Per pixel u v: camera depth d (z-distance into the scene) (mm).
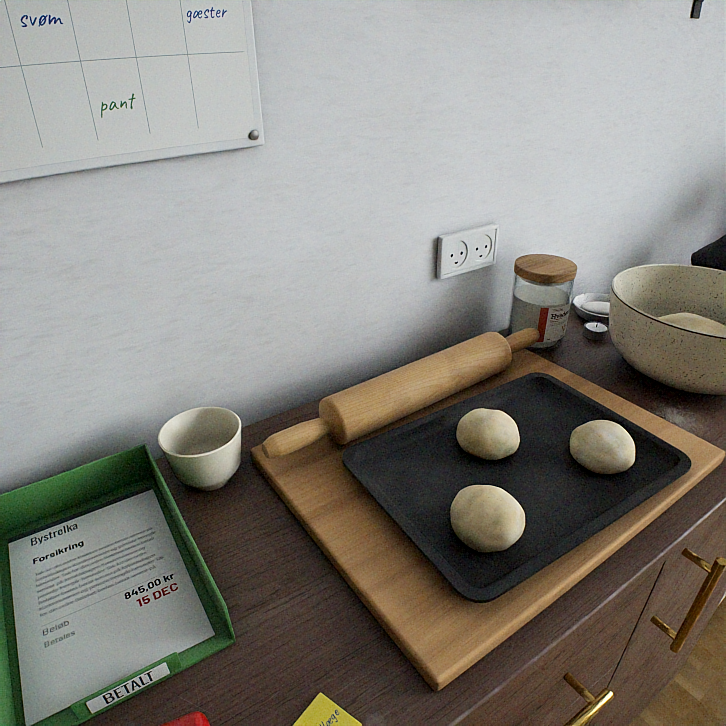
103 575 481
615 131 869
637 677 794
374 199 667
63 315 522
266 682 400
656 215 1050
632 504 498
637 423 634
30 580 475
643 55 829
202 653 416
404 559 476
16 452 552
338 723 369
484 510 468
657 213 1049
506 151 754
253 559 501
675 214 1090
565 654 493
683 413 678
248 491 580
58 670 402
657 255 1118
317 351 720
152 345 588
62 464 587
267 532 530
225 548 513
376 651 420
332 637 431
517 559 466
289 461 594
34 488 525
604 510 511
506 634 417
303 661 414
